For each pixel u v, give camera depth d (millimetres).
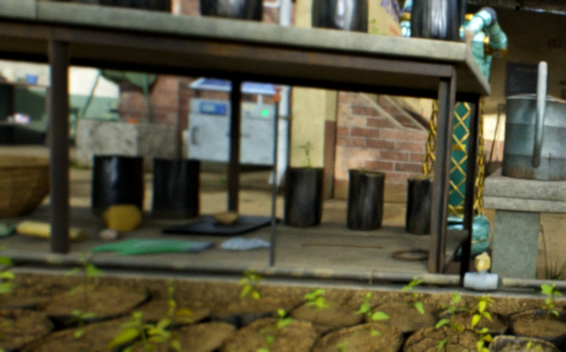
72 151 5648
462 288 904
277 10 6071
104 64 1522
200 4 984
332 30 958
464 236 1527
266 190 3603
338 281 883
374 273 876
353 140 3407
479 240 1982
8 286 742
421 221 1482
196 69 1549
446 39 1051
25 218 1288
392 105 4303
